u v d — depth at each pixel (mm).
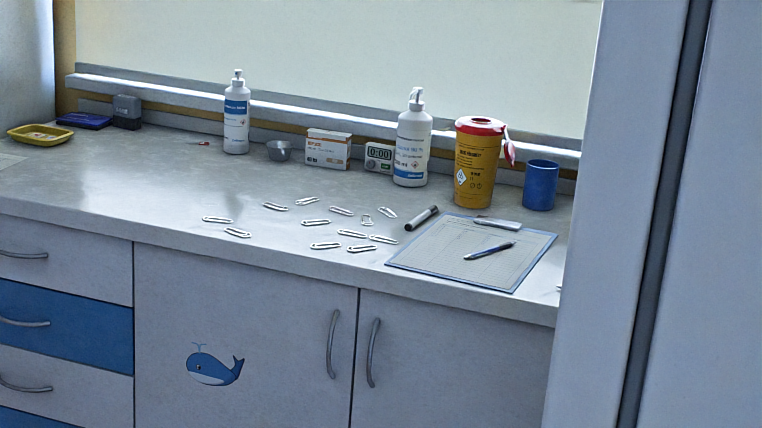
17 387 2014
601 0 2015
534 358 1670
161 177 2066
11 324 1967
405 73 2188
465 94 2159
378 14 2169
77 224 1861
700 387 569
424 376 1746
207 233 1793
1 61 2267
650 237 567
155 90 2377
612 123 544
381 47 2189
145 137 2328
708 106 524
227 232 1805
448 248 1801
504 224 1916
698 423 576
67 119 2364
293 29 2242
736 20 507
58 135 2268
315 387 1825
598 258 568
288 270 1745
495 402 1717
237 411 1896
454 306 1664
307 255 1732
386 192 2084
